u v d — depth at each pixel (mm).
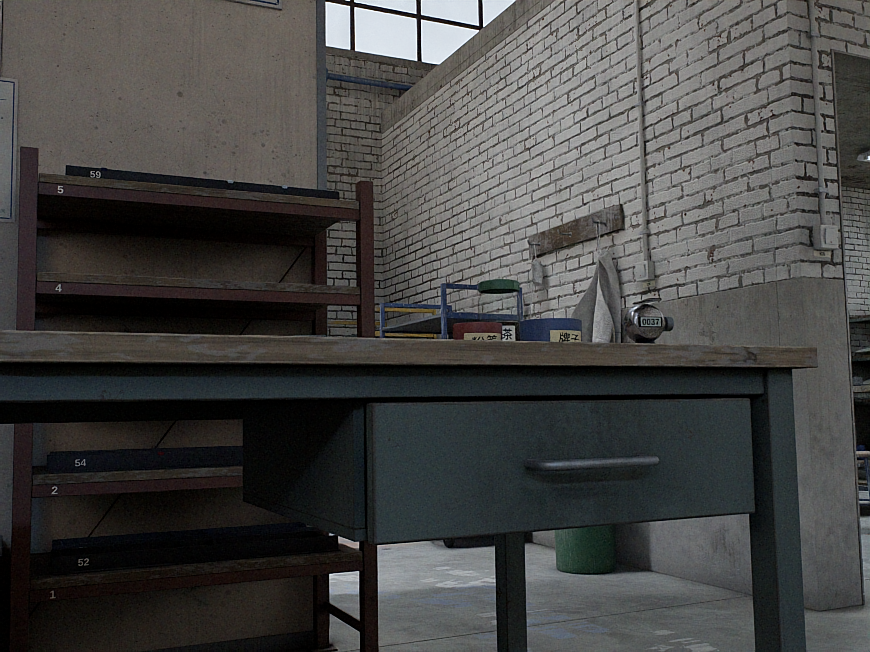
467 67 5776
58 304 2531
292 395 788
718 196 3679
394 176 6871
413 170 6541
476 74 5664
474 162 5664
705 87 3763
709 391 991
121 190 2224
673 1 3959
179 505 2681
